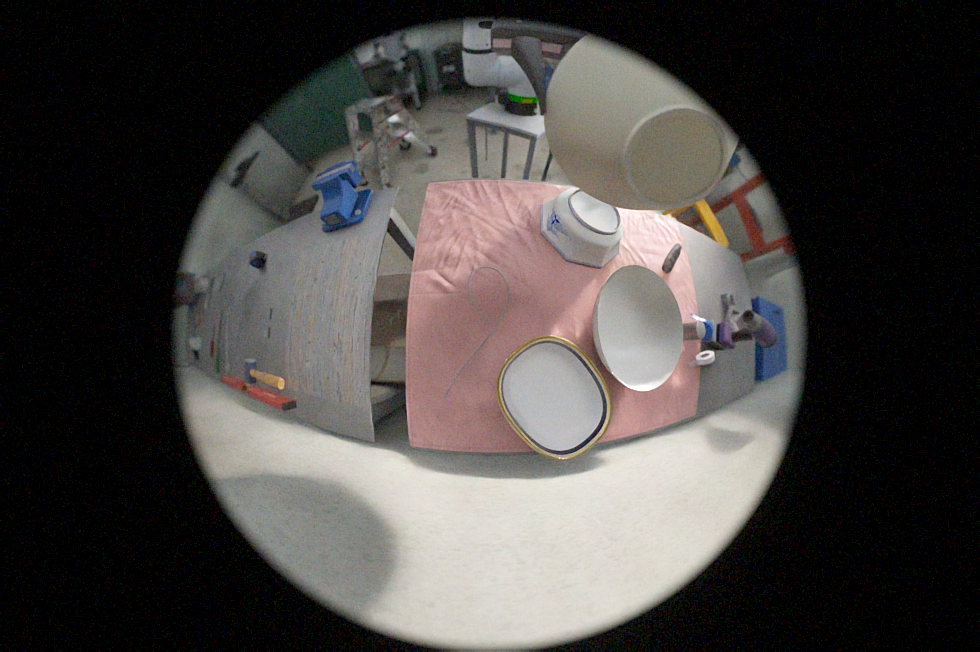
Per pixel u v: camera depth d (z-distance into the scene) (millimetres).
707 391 382
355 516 162
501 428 378
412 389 384
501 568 118
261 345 389
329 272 404
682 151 66
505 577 106
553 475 314
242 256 421
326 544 98
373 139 827
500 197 420
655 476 229
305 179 1405
